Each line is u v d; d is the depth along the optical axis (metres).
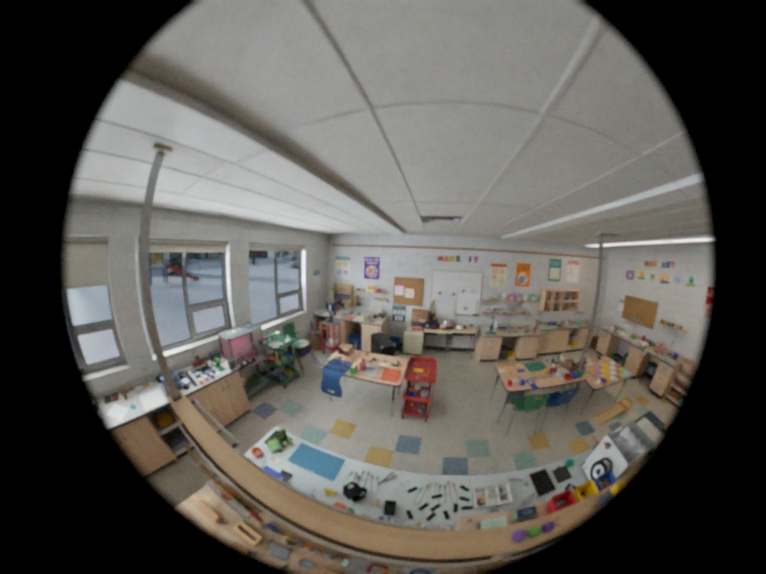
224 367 1.669
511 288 4.022
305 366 3.405
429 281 4.520
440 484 0.719
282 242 3.441
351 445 1.655
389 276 4.757
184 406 0.409
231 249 2.295
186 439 0.682
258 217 2.374
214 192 1.123
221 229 2.086
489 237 4.066
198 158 0.589
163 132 0.261
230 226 2.241
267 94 0.366
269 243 3.202
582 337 3.108
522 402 1.793
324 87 0.392
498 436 1.606
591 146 0.394
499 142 0.616
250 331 2.298
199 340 1.719
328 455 0.982
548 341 3.410
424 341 4.172
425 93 0.424
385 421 2.150
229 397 1.510
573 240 2.863
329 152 0.815
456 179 1.096
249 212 2.007
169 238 1.336
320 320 4.795
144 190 0.620
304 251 4.204
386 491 0.688
